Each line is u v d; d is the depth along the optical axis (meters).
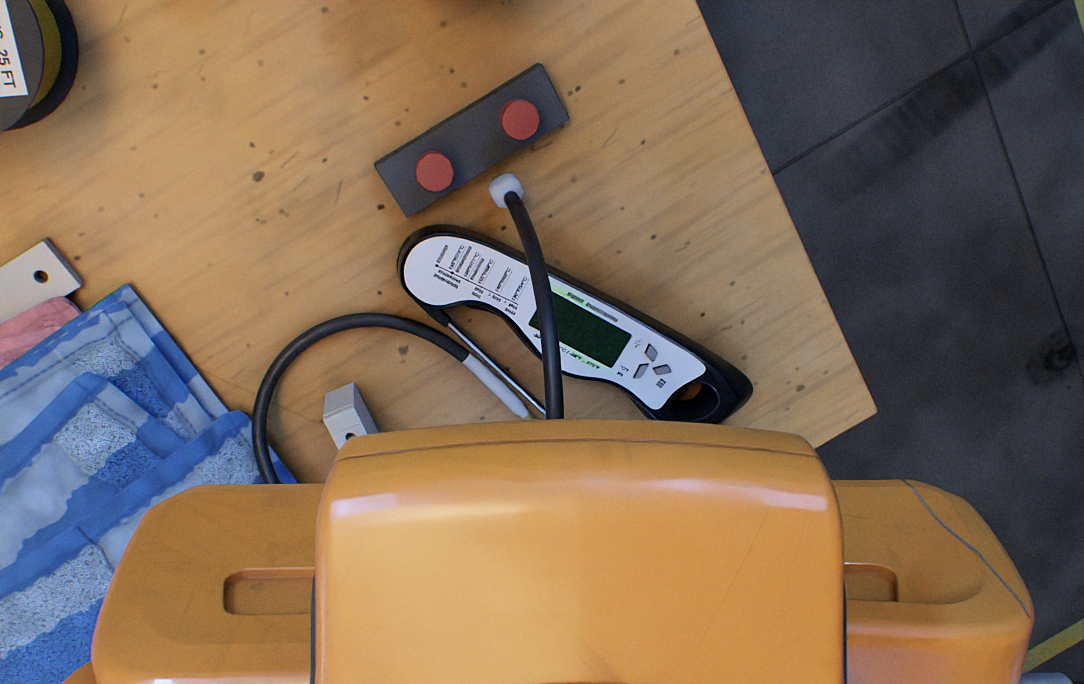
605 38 0.372
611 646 0.116
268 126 0.360
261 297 0.381
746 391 0.420
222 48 0.349
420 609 0.115
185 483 0.374
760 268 0.417
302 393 0.397
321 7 0.350
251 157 0.363
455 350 0.395
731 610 0.116
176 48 0.346
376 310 0.391
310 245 0.378
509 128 0.352
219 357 0.386
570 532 0.114
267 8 0.347
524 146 0.370
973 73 1.306
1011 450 1.530
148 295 0.373
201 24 0.345
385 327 0.390
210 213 0.367
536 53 0.369
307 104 0.360
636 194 0.395
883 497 0.241
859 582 0.215
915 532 0.227
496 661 0.116
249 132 0.360
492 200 0.385
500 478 0.115
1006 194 1.377
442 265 0.373
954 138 1.333
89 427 0.356
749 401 0.438
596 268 0.403
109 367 0.362
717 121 0.391
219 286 0.377
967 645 0.184
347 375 0.398
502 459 0.117
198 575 0.213
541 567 0.115
